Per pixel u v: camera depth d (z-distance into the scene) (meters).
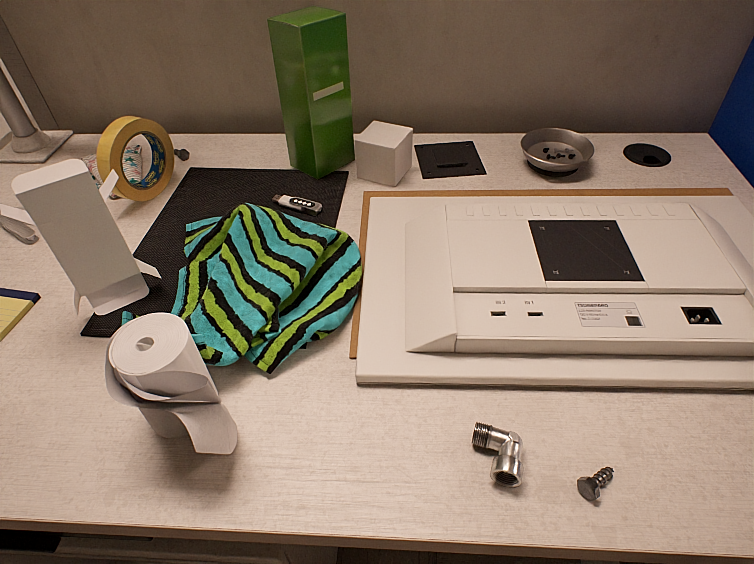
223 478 0.434
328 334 0.530
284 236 0.609
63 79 0.874
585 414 0.466
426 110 0.875
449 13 0.763
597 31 0.769
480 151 0.805
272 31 0.650
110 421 0.477
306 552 0.713
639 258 0.545
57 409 0.489
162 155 0.738
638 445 0.443
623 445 0.443
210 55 0.829
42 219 0.472
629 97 0.838
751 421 0.456
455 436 0.455
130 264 0.541
